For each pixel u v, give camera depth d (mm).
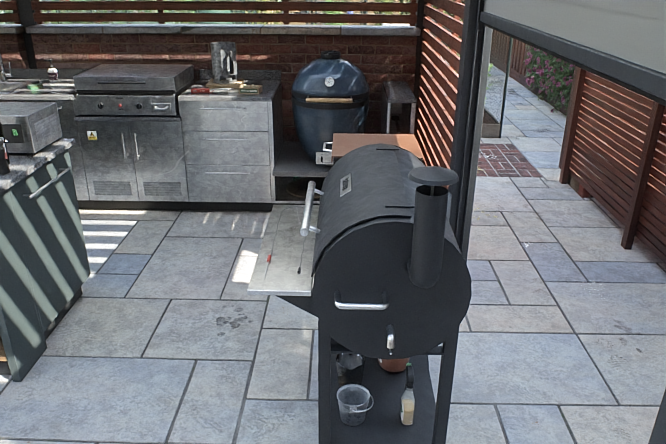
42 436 2411
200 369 2829
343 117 4150
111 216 4524
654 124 3701
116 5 4682
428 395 2288
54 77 4667
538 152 6178
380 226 1642
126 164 4424
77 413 2539
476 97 2866
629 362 2901
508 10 2271
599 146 4613
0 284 2541
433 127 4072
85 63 4788
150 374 2790
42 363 2855
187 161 4405
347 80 4094
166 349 2974
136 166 4430
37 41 4722
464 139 2955
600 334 3131
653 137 3735
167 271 3728
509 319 3253
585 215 4624
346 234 1660
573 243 4152
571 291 3537
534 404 2626
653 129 3714
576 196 5004
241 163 4404
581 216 4605
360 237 1657
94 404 2593
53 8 4699
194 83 4839
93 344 3005
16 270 2667
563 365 2878
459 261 1682
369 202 1771
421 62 4830
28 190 2761
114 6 4685
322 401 1952
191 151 4373
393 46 4688
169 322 3197
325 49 4708
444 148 3613
